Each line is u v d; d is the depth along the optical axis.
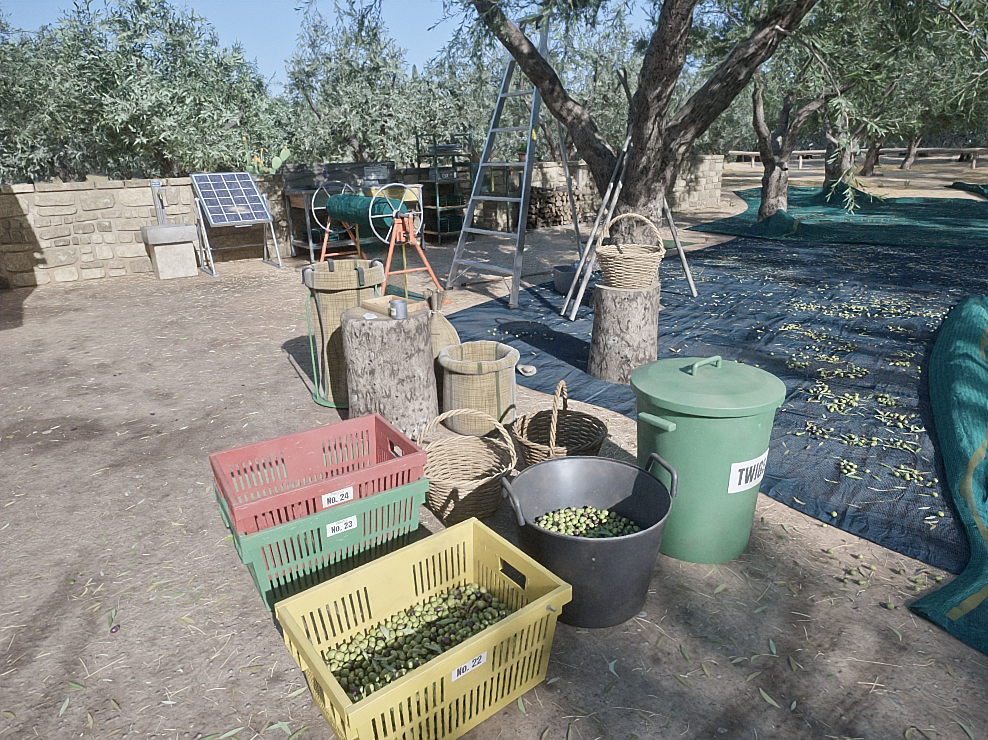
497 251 8.243
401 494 1.897
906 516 2.172
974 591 1.741
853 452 2.628
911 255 7.053
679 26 3.659
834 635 1.654
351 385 2.850
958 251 7.216
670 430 1.794
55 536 2.201
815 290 5.518
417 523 1.996
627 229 4.814
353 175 8.480
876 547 2.009
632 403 3.192
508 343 4.255
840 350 3.905
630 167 4.610
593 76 16.322
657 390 1.845
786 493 2.318
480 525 1.690
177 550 2.102
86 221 6.938
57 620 1.797
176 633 1.732
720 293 5.512
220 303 5.724
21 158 18.352
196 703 1.507
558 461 1.962
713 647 1.627
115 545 2.140
